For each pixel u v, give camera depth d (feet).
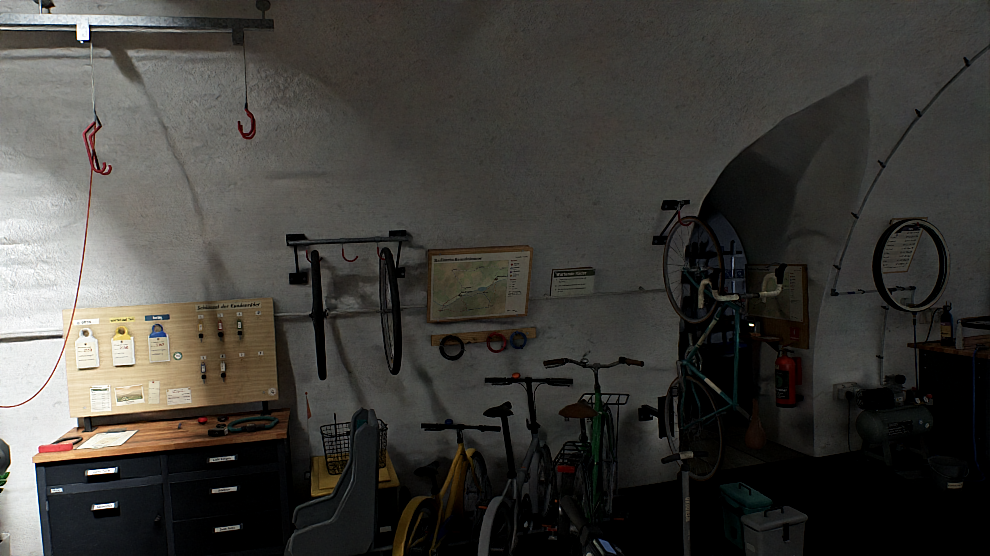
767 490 14.926
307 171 11.632
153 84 9.767
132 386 12.014
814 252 16.661
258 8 8.954
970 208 16.608
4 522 12.189
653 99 12.095
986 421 15.408
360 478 9.719
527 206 13.239
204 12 8.943
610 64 11.241
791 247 17.420
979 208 16.710
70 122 10.009
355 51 10.019
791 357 17.670
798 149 15.544
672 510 14.104
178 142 10.649
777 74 12.158
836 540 12.226
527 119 11.830
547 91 11.481
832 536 12.403
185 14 8.910
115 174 10.795
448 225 13.035
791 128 14.964
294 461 13.609
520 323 14.447
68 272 11.648
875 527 12.661
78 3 8.441
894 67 12.483
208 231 11.870
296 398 13.535
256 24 8.837
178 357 12.213
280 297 12.882
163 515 10.970
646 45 10.977
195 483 11.094
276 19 9.262
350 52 10.015
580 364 13.359
